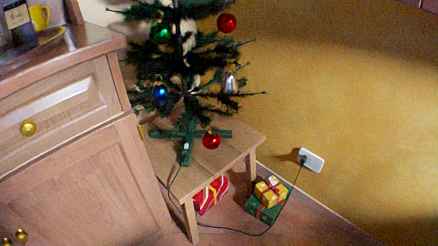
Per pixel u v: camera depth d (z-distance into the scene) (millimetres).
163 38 460
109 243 627
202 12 489
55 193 427
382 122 607
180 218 1016
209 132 575
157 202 714
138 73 545
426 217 564
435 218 532
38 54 329
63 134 412
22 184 356
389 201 679
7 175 334
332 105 727
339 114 720
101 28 458
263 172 1196
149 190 660
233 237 935
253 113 1060
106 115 472
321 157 861
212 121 980
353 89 642
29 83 300
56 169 410
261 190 958
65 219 471
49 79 348
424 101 476
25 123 319
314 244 877
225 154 817
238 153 820
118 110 490
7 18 340
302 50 721
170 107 708
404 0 312
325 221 965
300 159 942
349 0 525
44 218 422
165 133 886
